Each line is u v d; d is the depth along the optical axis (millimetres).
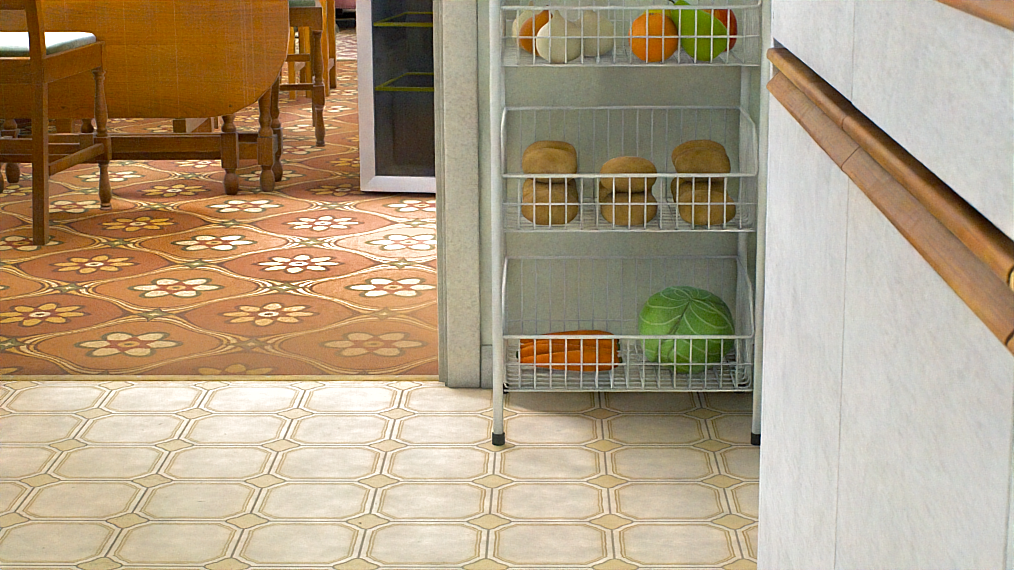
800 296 1617
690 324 2904
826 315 1466
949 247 1027
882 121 1217
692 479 2717
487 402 3102
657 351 2927
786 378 1713
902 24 1147
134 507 2616
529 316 3163
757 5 2726
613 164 2823
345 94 7003
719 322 2922
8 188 5108
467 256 3127
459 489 2682
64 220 4657
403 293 3865
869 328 1269
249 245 4345
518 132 3091
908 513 1130
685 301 2920
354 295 3851
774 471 1805
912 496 1118
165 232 4501
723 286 3143
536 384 3175
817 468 1516
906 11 1133
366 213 4715
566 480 2717
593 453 2837
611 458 2813
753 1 2823
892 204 1176
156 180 5211
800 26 1612
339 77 7526
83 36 4628
